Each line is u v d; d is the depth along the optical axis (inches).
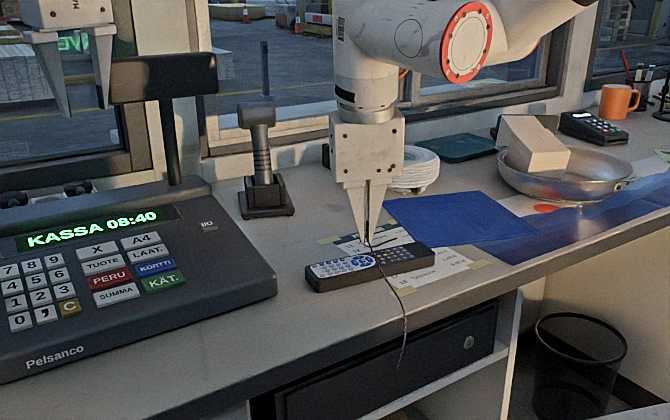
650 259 66.41
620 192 45.57
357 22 24.32
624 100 66.96
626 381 73.07
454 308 31.46
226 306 29.12
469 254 35.74
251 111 40.36
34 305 26.37
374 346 28.82
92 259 29.76
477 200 44.06
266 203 41.15
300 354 26.41
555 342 81.51
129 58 32.29
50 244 30.32
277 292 30.73
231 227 33.52
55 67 27.40
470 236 37.98
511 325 38.00
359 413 32.05
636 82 70.75
